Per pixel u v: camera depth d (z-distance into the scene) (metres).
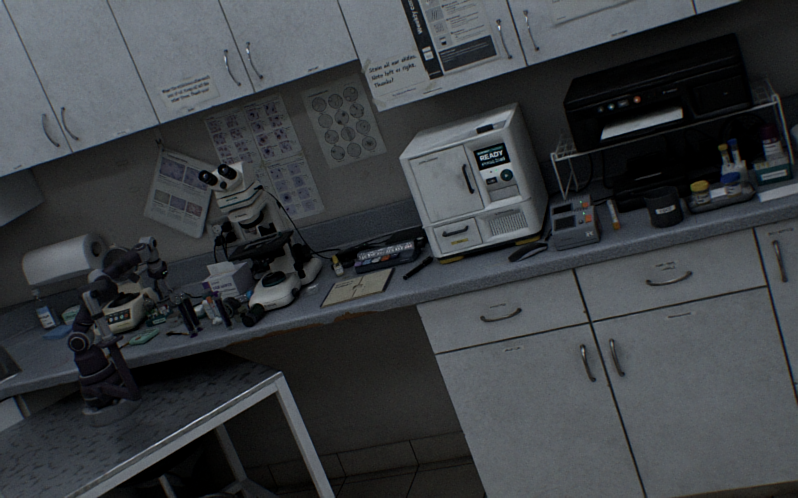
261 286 3.118
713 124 2.965
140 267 3.717
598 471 2.838
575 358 2.724
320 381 3.700
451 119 3.191
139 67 3.048
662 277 2.573
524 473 2.905
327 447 3.806
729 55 2.556
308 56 2.895
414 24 2.777
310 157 3.369
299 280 3.119
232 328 3.000
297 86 3.285
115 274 2.888
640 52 2.963
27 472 2.790
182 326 3.203
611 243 2.561
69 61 3.103
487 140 2.693
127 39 3.023
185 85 3.030
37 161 3.273
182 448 3.121
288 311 2.966
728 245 2.497
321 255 3.421
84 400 2.948
